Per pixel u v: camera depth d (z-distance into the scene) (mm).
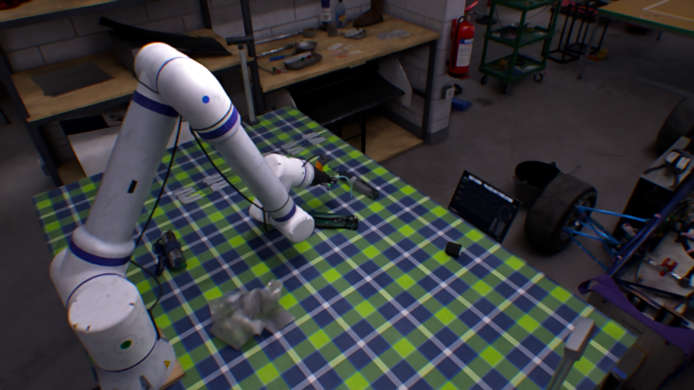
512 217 2048
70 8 1843
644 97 4386
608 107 4233
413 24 3393
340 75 3336
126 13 2564
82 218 1772
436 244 1626
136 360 1119
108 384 1145
